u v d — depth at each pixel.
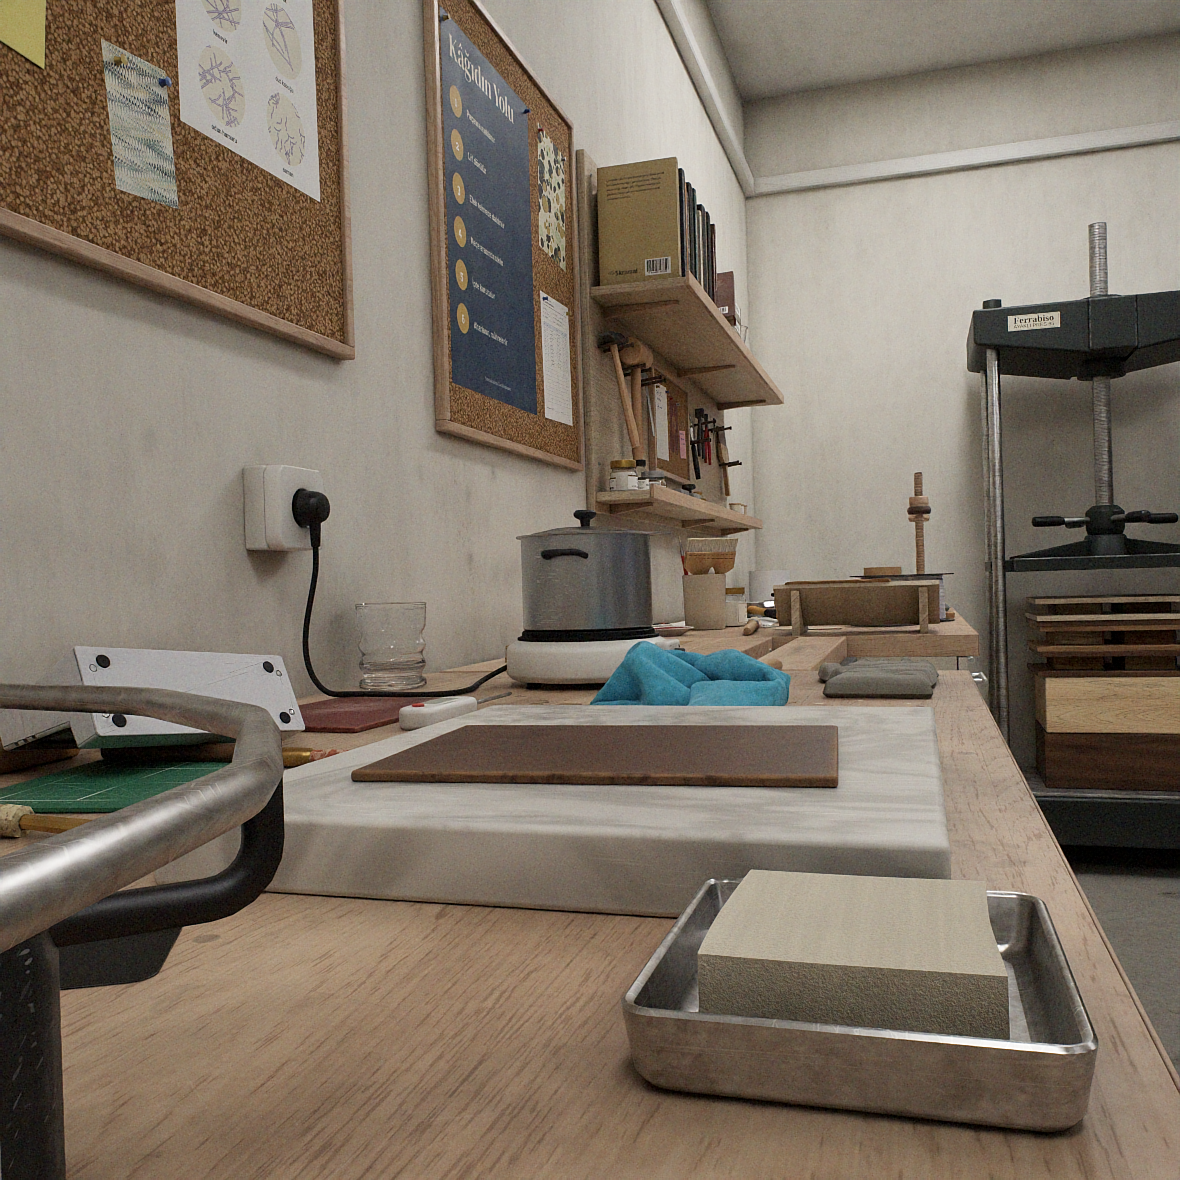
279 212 1.133
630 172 2.196
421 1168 0.212
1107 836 3.514
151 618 0.946
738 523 3.267
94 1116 0.237
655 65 2.916
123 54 0.901
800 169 4.409
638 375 2.392
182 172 0.983
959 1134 0.219
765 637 2.064
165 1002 0.303
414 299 1.463
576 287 2.115
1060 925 0.346
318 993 0.306
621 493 2.187
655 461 2.644
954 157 4.196
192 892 0.188
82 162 0.865
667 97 3.052
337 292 1.244
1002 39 4.017
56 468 0.846
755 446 4.480
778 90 4.384
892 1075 0.223
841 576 4.386
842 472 4.379
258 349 1.111
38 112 0.822
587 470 2.197
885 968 0.237
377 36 1.380
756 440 4.478
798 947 0.252
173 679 0.705
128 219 0.914
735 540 2.435
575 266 2.115
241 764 0.132
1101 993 0.290
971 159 4.178
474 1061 0.259
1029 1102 0.215
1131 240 4.057
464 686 1.234
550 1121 0.229
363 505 1.314
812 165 4.395
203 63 1.015
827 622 2.155
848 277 4.360
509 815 0.395
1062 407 4.135
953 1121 0.222
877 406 4.335
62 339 0.855
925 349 4.278
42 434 0.833
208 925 0.372
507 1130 0.226
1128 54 4.050
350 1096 0.243
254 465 1.099
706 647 1.813
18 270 0.815
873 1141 0.217
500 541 1.742
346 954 0.338
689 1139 0.220
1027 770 3.995
